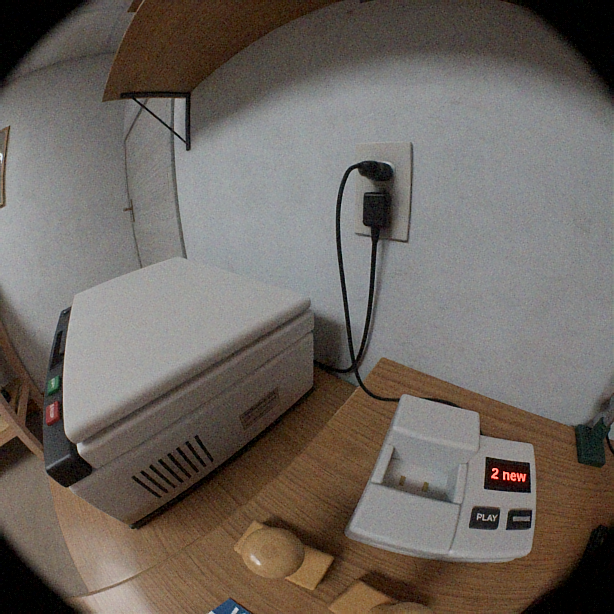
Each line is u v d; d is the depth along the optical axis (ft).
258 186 1.164
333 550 0.328
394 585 0.216
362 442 0.610
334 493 0.471
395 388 0.798
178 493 0.569
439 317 0.809
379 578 0.243
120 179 3.318
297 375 0.954
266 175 1.096
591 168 0.196
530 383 0.594
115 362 0.517
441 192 0.631
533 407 0.593
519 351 0.610
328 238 1.016
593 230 0.280
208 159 1.362
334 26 0.470
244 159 1.147
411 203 0.719
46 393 0.413
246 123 1.024
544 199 0.391
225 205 1.422
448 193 0.617
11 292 1.893
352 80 0.605
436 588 0.172
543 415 0.557
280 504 0.446
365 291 0.997
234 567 0.277
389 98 0.571
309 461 0.563
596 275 0.312
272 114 0.901
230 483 0.691
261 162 1.080
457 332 0.775
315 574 0.249
